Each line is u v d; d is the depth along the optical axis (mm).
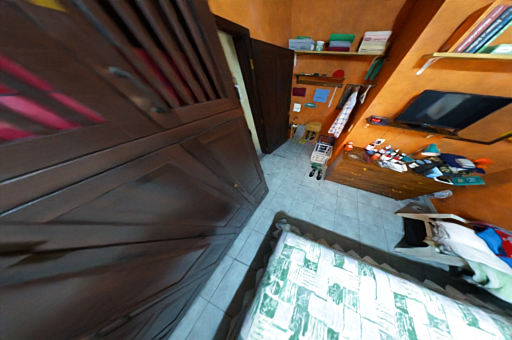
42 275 229
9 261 194
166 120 307
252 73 1203
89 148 220
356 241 1305
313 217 1490
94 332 354
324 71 1751
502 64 712
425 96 881
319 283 650
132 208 318
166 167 357
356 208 1623
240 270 1068
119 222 308
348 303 601
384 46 1254
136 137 270
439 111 926
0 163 161
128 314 431
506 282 692
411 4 1104
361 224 1455
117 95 224
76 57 181
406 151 1412
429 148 1149
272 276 658
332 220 1474
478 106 830
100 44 190
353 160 1326
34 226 201
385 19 1216
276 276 655
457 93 813
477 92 838
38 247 213
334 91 1879
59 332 285
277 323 542
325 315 567
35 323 246
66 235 236
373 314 577
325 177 1980
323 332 531
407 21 1117
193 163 429
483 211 1218
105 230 285
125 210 306
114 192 277
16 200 180
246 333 517
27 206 189
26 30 146
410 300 613
